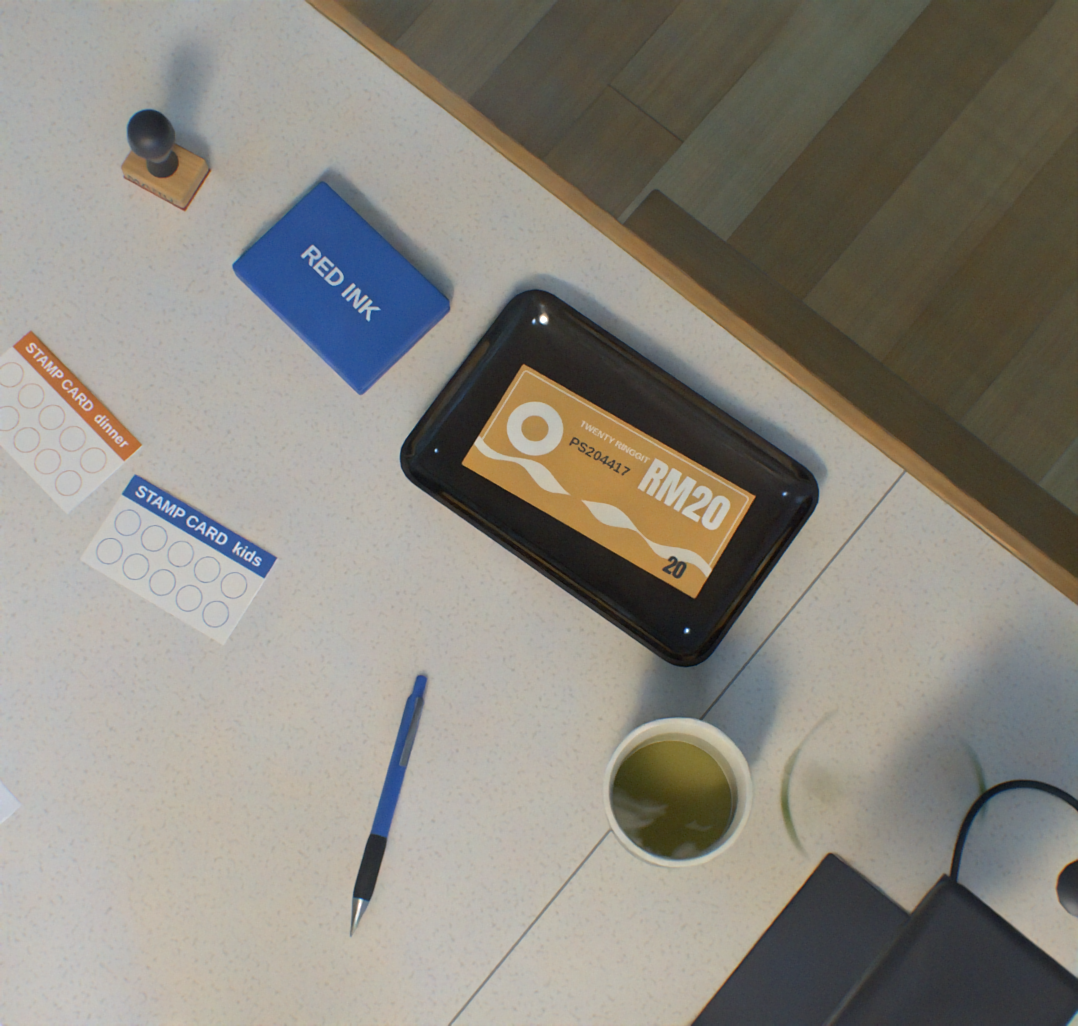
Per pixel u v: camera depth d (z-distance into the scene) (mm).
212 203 1316
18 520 1279
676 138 2329
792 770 1250
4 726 1255
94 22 1339
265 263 1290
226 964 1229
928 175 2320
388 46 1336
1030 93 2338
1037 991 1025
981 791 1247
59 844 1242
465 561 1274
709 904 1235
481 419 1286
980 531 1277
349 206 1297
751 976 1224
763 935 1229
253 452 1287
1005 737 1253
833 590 1270
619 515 1273
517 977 1228
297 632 1266
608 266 1308
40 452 1285
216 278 1307
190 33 1338
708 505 1275
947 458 1519
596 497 1276
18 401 1291
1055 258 2302
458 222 1314
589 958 1230
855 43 2349
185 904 1236
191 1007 1225
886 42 2349
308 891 1237
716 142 2328
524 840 1242
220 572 1271
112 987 1227
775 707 1257
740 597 1256
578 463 1280
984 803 1242
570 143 2328
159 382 1295
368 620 1267
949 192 2316
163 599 1268
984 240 2306
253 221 1314
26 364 1295
